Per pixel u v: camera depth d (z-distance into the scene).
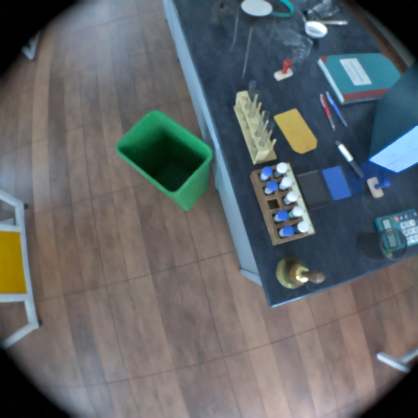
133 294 1.328
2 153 1.540
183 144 1.162
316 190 0.629
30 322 1.196
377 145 0.624
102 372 1.219
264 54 0.745
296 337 1.277
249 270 0.986
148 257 1.378
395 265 1.371
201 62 0.733
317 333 1.281
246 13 0.525
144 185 1.482
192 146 1.101
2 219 1.423
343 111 0.695
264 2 0.537
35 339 1.249
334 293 1.334
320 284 0.574
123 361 1.240
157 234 1.410
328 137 0.671
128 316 1.298
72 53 1.762
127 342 1.264
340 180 0.625
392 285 1.342
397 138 0.529
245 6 0.531
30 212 1.436
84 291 1.327
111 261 1.370
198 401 1.191
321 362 1.241
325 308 1.314
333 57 0.722
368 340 1.266
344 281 0.577
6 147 1.552
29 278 1.286
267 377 1.225
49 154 1.534
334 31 0.786
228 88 0.708
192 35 0.765
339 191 0.618
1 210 1.437
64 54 1.762
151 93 1.648
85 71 1.707
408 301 1.316
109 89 1.659
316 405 1.179
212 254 1.385
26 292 1.232
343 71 0.708
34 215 1.434
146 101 1.631
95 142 1.554
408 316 1.294
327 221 0.612
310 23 0.751
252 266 0.878
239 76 0.720
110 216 1.434
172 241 1.401
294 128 0.673
